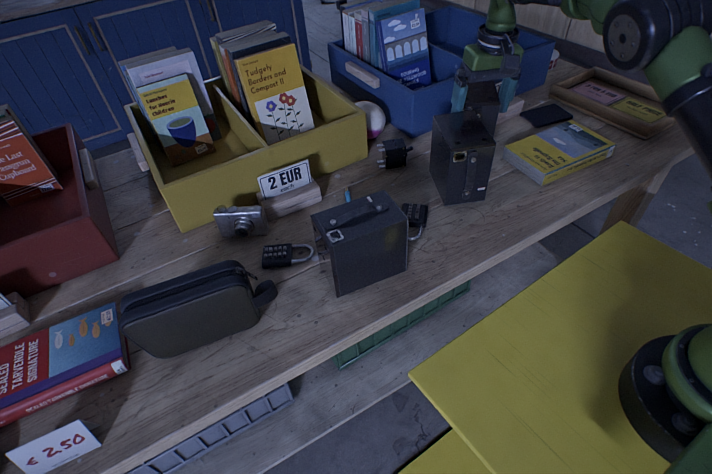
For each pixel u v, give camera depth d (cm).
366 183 87.7
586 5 47.7
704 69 38.0
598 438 51.0
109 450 53.8
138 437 54.6
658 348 53.5
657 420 47.6
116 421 56.4
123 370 60.5
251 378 59.0
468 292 134.9
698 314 61.4
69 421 57.0
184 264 75.9
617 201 111.7
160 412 56.7
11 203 90.9
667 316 61.6
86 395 59.5
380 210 62.8
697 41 38.9
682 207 180.1
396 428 126.6
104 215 82.9
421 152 93.7
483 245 72.6
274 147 80.3
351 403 112.9
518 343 60.8
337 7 395.0
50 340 63.1
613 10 42.8
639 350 53.6
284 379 60.4
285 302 67.9
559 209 77.2
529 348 60.1
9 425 57.4
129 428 55.6
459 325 126.7
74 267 74.5
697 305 62.5
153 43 223.7
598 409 53.4
